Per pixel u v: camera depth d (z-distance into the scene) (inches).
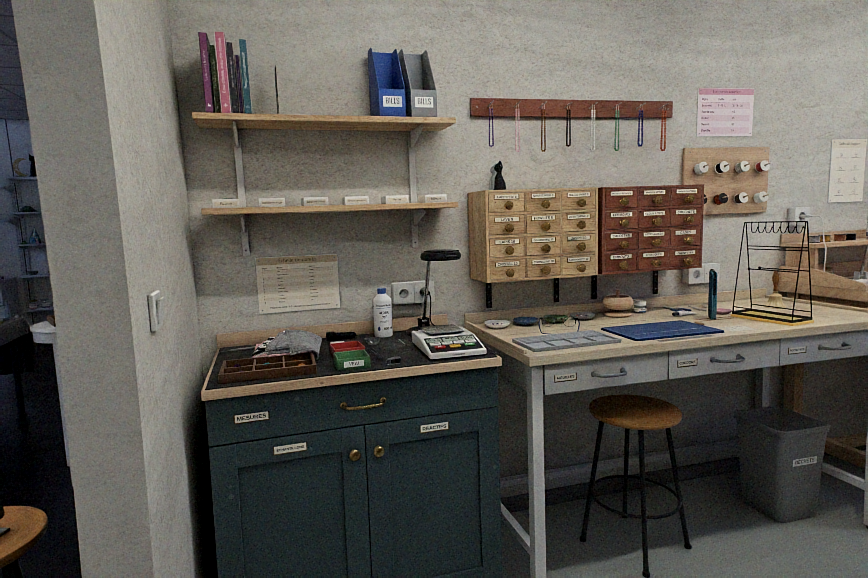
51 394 178.99
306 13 79.96
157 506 46.86
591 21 92.29
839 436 117.55
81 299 40.90
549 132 92.36
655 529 91.51
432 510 70.70
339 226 84.42
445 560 71.96
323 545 67.19
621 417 81.37
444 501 71.03
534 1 89.20
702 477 108.48
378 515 68.40
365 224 85.49
